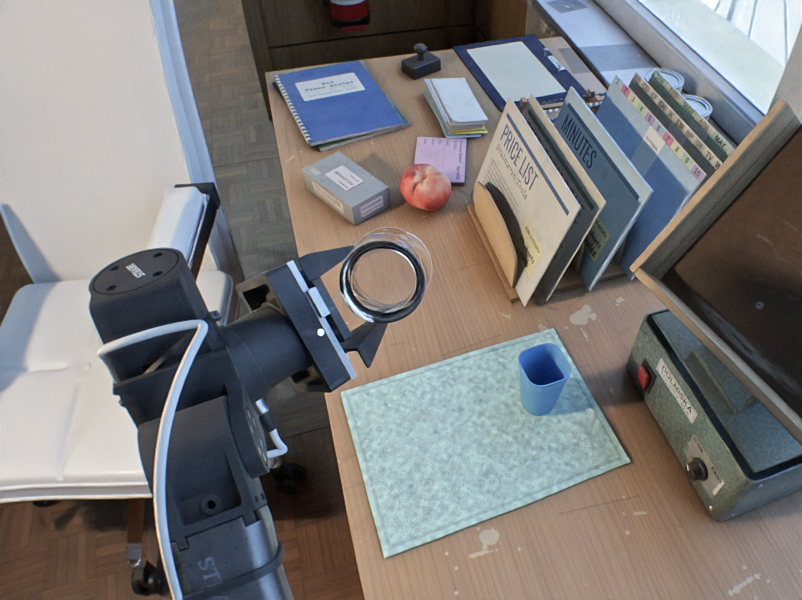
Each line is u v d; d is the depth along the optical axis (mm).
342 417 844
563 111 1071
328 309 445
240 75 2746
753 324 710
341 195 1083
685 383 756
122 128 1138
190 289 369
